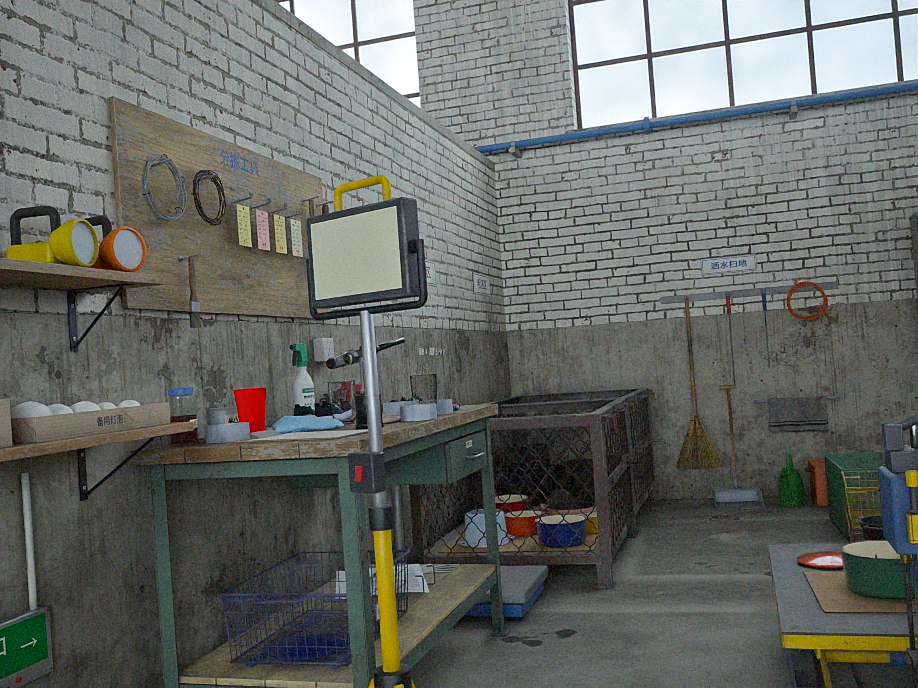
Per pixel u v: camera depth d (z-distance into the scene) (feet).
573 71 20.702
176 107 8.736
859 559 7.909
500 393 19.718
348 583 7.104
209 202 9.044
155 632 7.822
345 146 12.604
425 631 8.413
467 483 16.459
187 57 8.984
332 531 11.282
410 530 13.874
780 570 9.107
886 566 7.761
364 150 13.266
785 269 18.901
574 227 20.222
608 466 13.212
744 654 9.566
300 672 7.485
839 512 14.967
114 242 6.764
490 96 20.785
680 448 19.549
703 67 19.917
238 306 9.426
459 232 17.658
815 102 18.209
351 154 12.788
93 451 7.246
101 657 7.157
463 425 9.981
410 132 15.303
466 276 17.896
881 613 7.483
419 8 21.288
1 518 6.304
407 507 13.825
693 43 19.978
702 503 18.794
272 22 10.783
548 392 20.408
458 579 10.283
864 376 18.449
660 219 19.659
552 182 20.365
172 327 8.390
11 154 6.659
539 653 10.080
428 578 10.436
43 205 6.933
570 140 20.237
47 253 6.336
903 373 18.232
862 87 18.424
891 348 18.295
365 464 5.112
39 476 6.673
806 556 9.360
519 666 9.704
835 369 18.612
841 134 18.562
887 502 6.184
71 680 6.828
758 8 19.567
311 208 10.977
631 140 19.835
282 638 8.061
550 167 20.377
